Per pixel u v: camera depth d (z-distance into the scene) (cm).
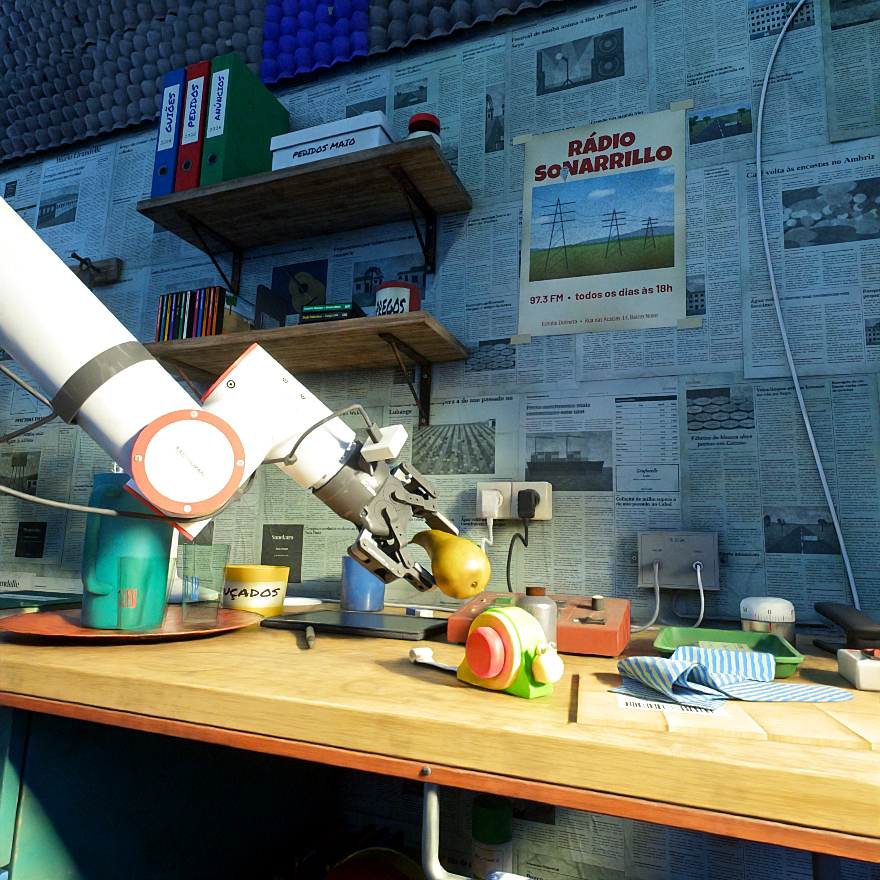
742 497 101.3
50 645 66.3
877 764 36.1
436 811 42.5
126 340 48.3
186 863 83.0
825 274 102.1
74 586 151.8
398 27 138.0
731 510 101.6
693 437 105.5
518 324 120.2
